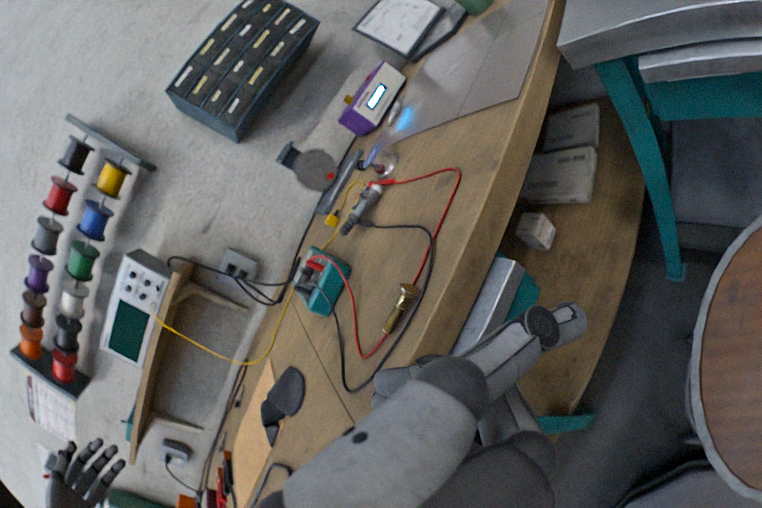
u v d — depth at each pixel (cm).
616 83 29.2
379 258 38.9
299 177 74.2
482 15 55.0
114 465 18.2
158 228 69.2
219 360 80.8
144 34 55.9
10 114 31.7
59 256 51.7
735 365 13.6
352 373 30.9
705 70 14.1
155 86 62.2
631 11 17.6
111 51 51.2
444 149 38.4
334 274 42.7
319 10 82.0
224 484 46.2
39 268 40.3
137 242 66.1
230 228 79.8
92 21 43.3
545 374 67.2
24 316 36.3
